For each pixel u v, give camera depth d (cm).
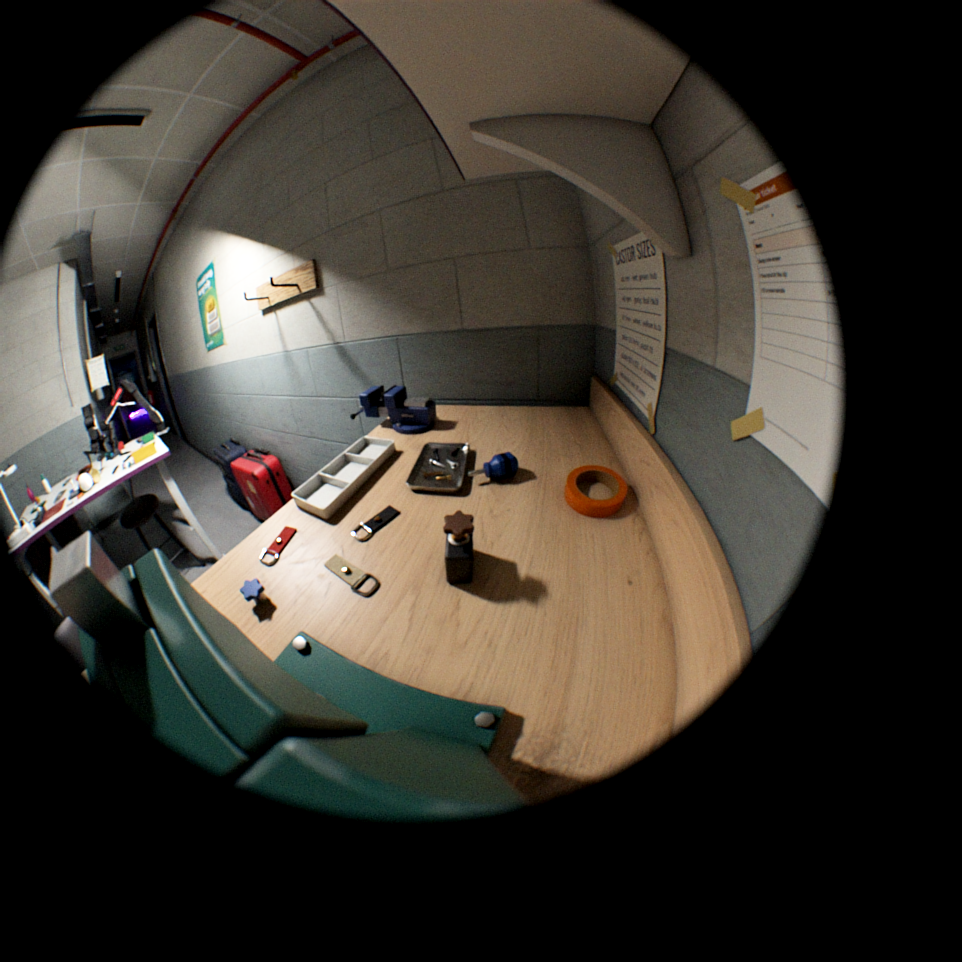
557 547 23.9
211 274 120.6
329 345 95.1
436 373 80.6
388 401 63.4
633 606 11.9
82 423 86.6
